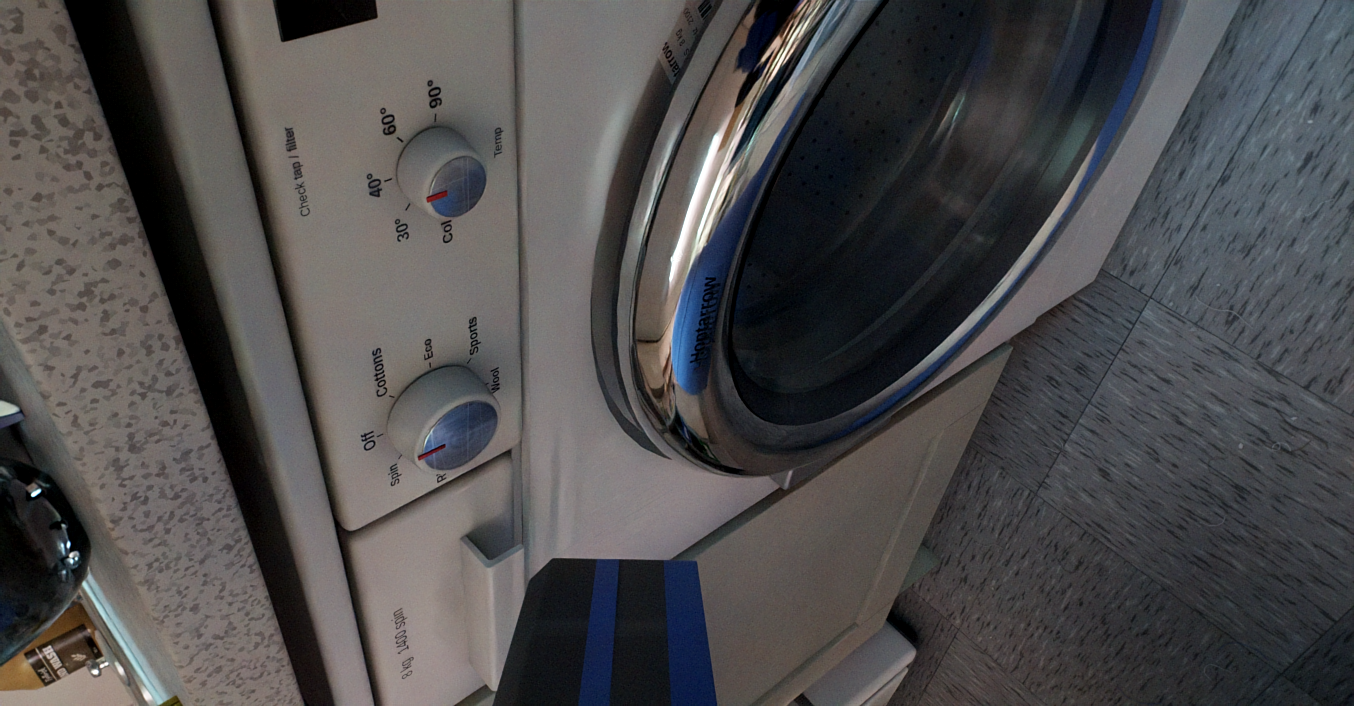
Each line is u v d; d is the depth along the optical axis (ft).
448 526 1.768
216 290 1.198
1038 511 4.159
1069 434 3.873
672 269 1.552
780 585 3.260
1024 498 4.183
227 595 1.306
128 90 1.082
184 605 1.266
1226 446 3.427
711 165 1.454
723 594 2.962
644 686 0.228
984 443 4.209
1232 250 3.128
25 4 0.770
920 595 4.965
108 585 1.724
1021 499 4.198
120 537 1.135
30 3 0.771
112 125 1.200
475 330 1.500
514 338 1.573
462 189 1.242
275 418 1.361
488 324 1.513
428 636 1.951
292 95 1.091
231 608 1.327
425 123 1.223
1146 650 4.071
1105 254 3.348
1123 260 3.401
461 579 1.903
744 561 2.835
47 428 1.108
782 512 2.798
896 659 4.898
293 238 1.201
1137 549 3.881
